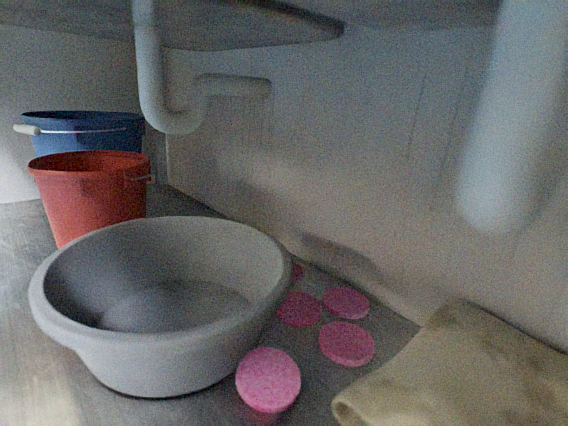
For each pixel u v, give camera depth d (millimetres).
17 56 885
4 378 388
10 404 358
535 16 128
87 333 300
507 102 140
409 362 366
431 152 482
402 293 565
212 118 927
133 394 369
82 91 1008
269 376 393
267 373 396
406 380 336
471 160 158
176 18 365
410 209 524
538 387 362
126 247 544
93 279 490
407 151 510
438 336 397
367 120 553
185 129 499
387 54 504
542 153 142
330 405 379
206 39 506
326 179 647
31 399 365
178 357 328
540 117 136
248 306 537
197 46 598
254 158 813
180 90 1040
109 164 714
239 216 917
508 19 137
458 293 491
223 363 375
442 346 380
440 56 448
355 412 363
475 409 319
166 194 1079
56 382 387
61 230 579
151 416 354
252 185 841
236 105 828
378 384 341
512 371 372
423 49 463
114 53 1032
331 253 675
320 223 683
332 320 522
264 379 389
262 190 813
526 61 133
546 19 126
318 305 541
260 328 413
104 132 745
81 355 358
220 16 341
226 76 522
